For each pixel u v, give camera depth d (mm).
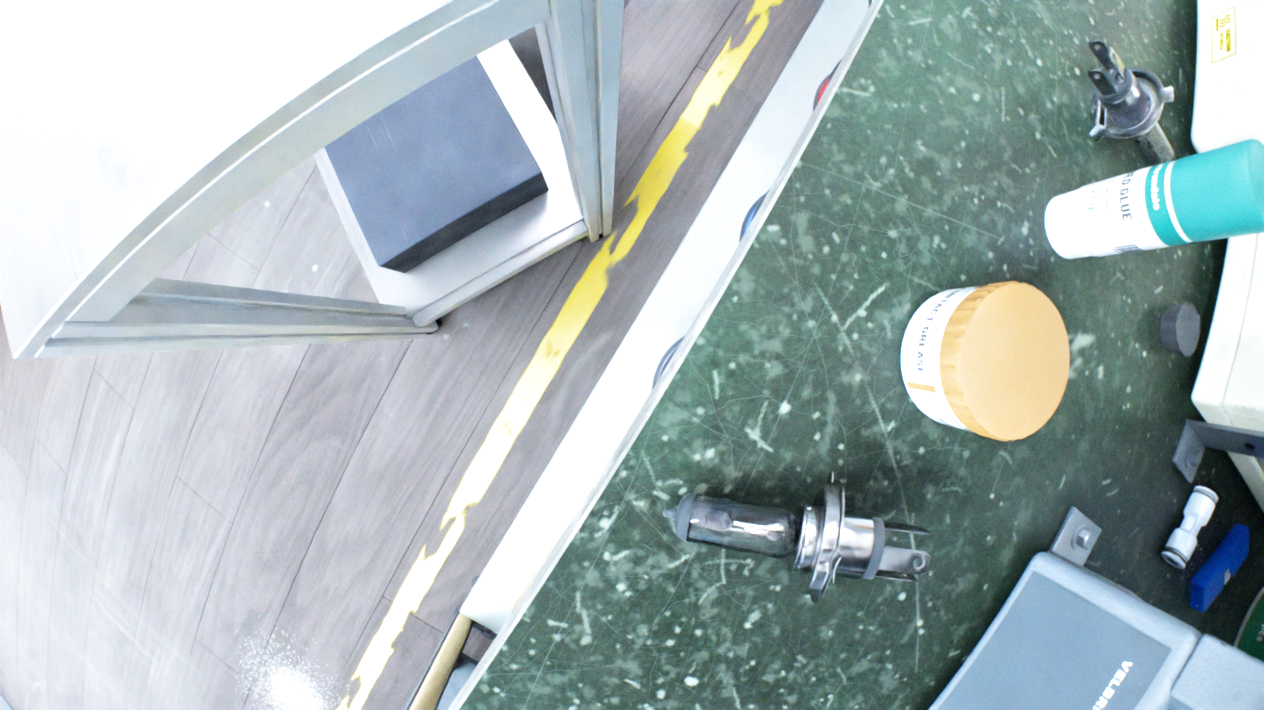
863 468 190
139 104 187
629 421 812
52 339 214
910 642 192
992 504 190
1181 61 184
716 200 803
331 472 977
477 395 972
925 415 189
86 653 996
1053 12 184
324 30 187
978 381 148
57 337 211
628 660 192
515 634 192
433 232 713
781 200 187
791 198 187
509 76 807
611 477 190
